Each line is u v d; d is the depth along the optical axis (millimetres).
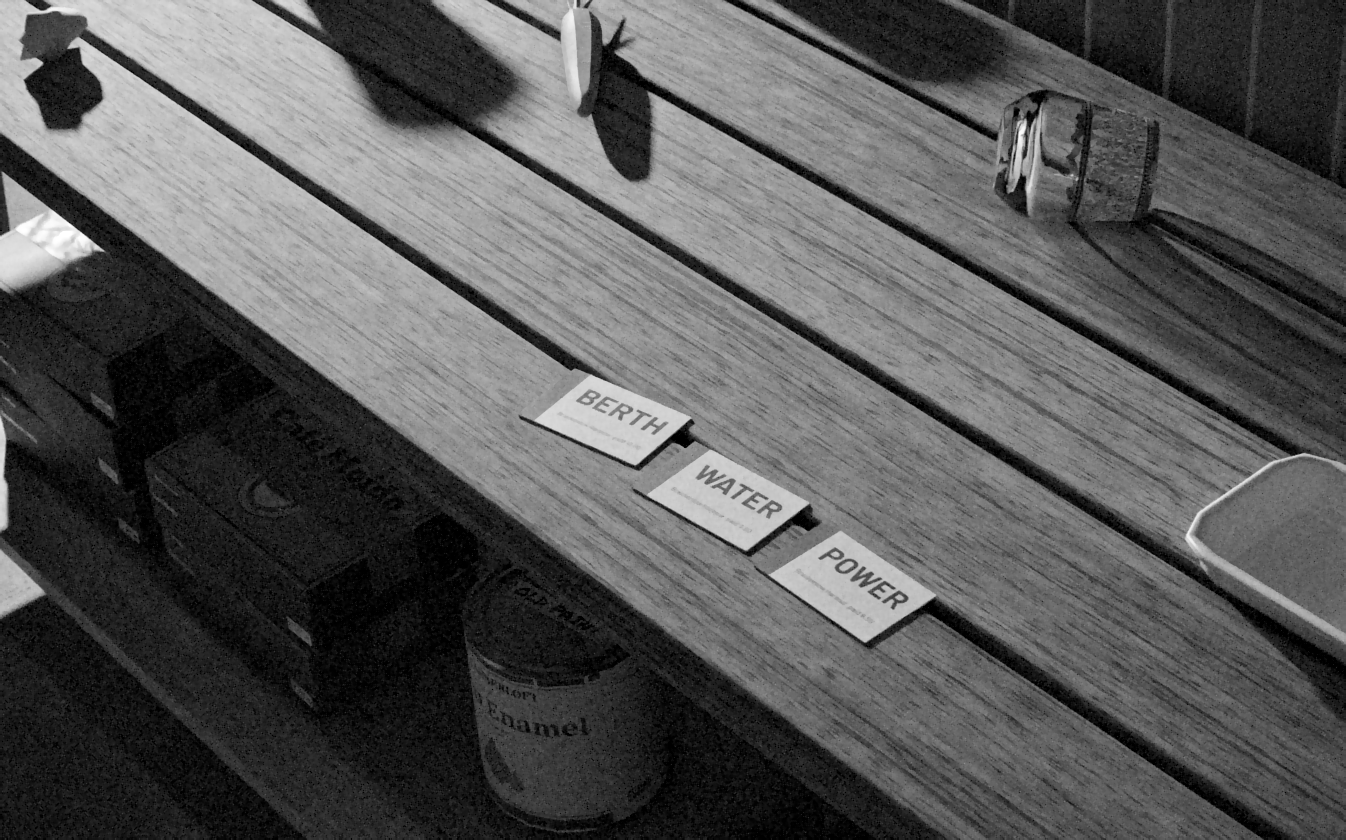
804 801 1899
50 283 2441
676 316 1760
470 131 1966
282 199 1892
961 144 1904
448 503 1666
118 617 2400
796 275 1789
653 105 1964
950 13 2047
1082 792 1414
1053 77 1969
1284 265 1773
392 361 1737
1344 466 1563
